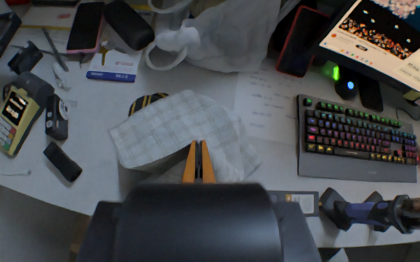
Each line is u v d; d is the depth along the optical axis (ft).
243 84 1.509
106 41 1.446
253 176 1.328
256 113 1.455
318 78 1.636
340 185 1.389
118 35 1.474
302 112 1.453
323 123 1.422
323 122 1.424
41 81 1.161
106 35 1.448
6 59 1.325
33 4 1.401
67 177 1.077
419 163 1.577
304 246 0.217
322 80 1.637
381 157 1.428
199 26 1.159
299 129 1.424
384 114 1.659
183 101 1.366
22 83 1.118
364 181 1.427
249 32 1.220
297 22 1.282
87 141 1.249
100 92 1.353
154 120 1.309
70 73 1.364
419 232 1.365
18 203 1.736
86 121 1.284
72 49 1.327
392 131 1.496
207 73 1.498
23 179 1.111
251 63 1.470
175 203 0.185
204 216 0.174
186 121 1.316
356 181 1.417
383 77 1.357
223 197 0.194
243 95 1.482
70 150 1.216
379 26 0.967
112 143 1.269
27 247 1.864
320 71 1.666
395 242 1.311
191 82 1.460
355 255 3.708
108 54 1.415
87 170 1.199
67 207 1.116
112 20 1.348
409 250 3.873
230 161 1.298
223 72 1.497
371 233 1.311
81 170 1.153
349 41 1.159
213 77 1.495
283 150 1.406
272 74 1.573
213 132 1.333
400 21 0.872
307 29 1.305
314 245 0.217
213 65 1.453
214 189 0.208
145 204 0.182
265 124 1.440
